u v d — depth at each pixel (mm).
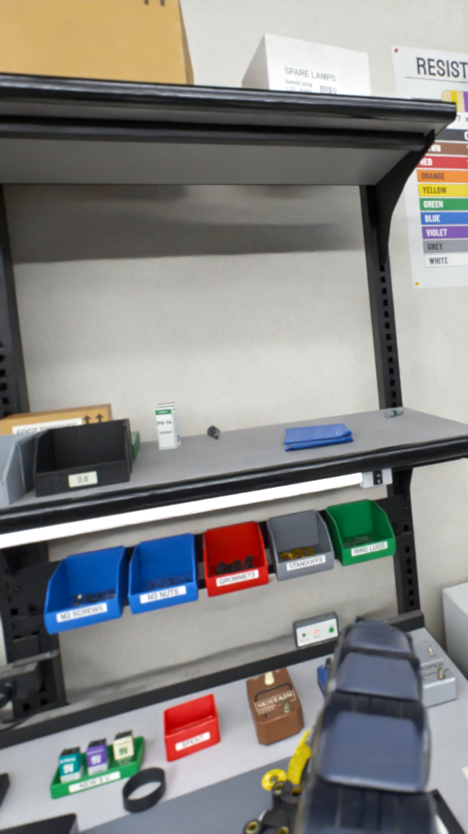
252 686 951
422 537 1345
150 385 1128
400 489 1175
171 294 1139
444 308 1356
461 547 1383
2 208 943
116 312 1103
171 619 1147
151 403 1129
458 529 1379
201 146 833
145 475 709
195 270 1155
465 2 1365
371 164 1000
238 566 1005
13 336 932
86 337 1085
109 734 920
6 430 790
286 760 824
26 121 673
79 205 1077
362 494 1290
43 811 773
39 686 919
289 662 1070
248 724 914
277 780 786
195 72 1148
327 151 909
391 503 1152
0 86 612
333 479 741
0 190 942
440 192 1346
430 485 1350
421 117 797
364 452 740
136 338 1117
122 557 930
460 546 1382
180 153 854
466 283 1374
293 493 723
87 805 777
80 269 1080
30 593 926
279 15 1206
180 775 816
